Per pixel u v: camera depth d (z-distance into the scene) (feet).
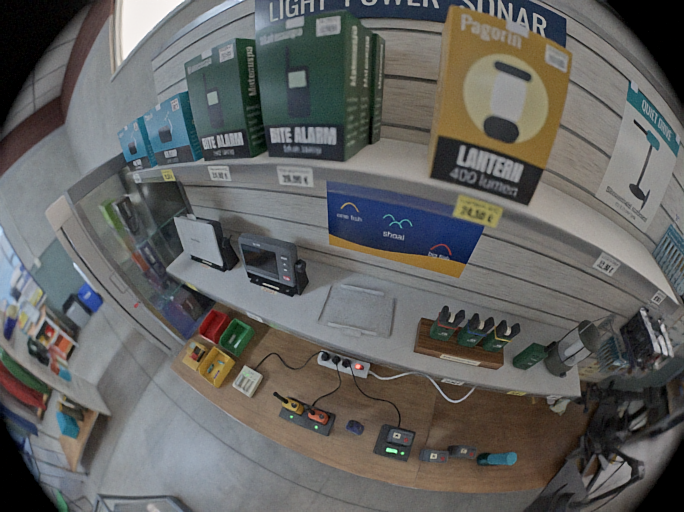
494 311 1.934
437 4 0.499
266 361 2.866
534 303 1.689
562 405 1.886
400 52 0.827
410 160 0.928
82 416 2.348
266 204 2.064
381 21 0.698
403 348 1.710
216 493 2.885
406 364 1.610
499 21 0.250
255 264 1.990
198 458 3.462
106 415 3.161
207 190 2.205
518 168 0.599
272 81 0.670
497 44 0.321
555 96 0.347
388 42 0.797
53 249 3.618
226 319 3.169
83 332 5.163
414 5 0.548
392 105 1.097
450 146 0.651
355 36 0.518
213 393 2.440
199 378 2.562
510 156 0.584
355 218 1.830
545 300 1.606
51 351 1.929
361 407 2.460
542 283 1.510
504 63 0.361
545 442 1.693
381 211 1.693
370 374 2.779
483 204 0.688
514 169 0.609
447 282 1.958
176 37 0.801
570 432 1.633
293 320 1.892
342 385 2.670
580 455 1.042
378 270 2.178
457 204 0.733
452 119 0.579
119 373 4.525
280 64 0.605
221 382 2.561
